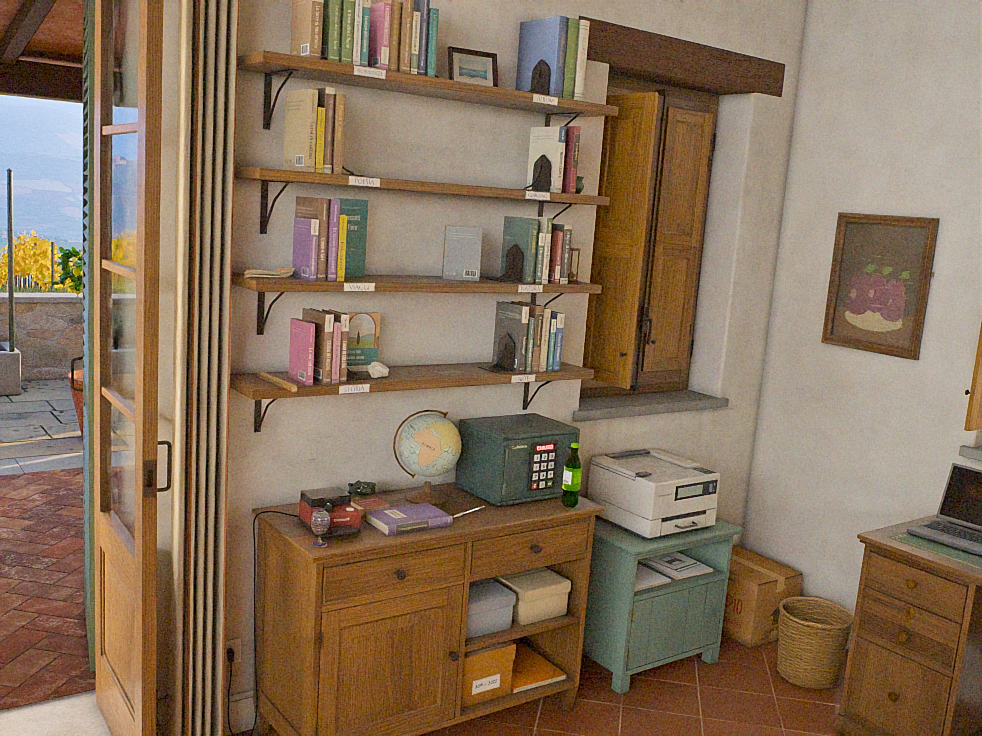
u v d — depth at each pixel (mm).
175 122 2766
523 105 3295
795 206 4369
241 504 3111
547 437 3378
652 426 4179
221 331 2858
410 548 2970
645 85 4050
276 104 2932
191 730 2999
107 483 3125
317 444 3234
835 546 4276
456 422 3556
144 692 2774
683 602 3816
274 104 2867
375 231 3212
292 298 3082
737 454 4561
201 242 2776
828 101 4202
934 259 3840
